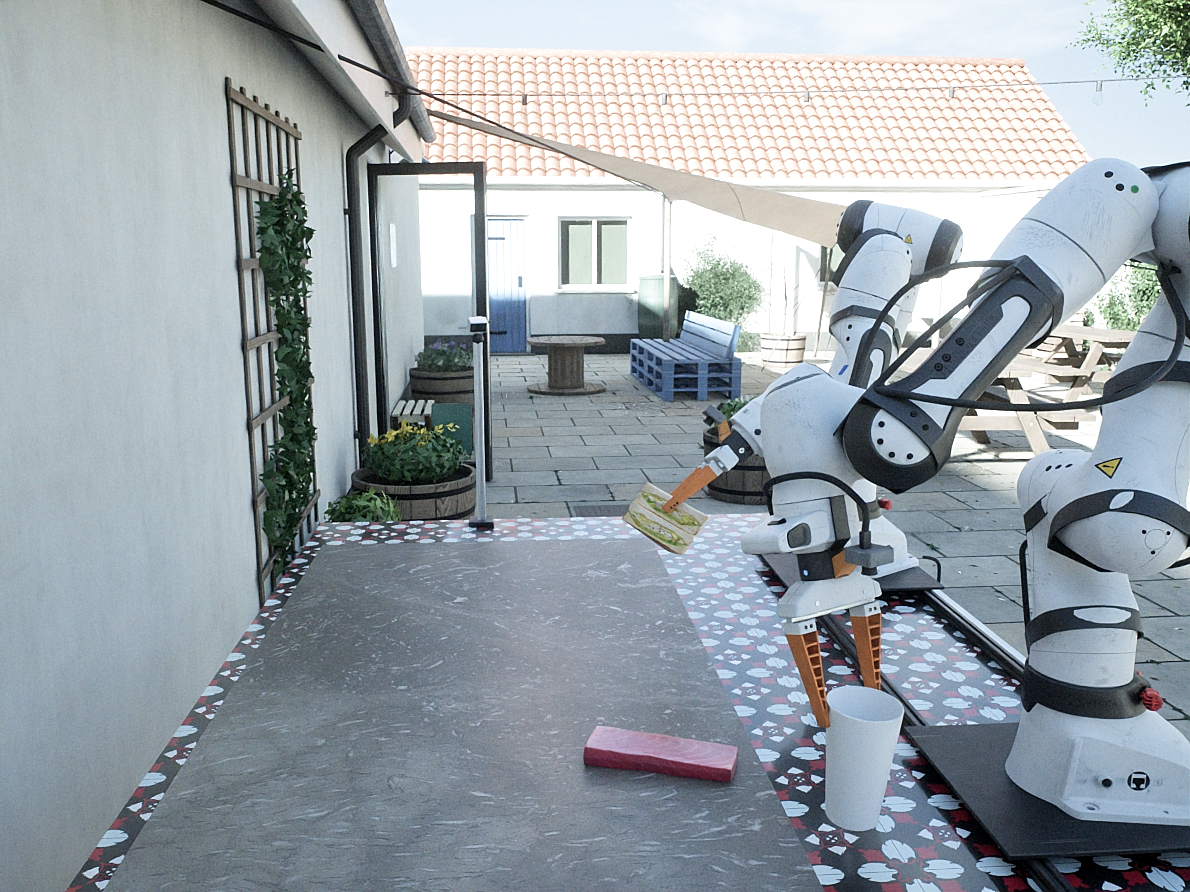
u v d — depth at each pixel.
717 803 1.205
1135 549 1.032
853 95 16.487
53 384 1.701
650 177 9.674
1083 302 1.036
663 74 16.578
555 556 2.177
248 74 3.196
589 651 1.661
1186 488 1.072
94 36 1.916
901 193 15.117
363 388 5.544
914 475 0.976
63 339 1.746
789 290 15.215
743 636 1.734
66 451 1.749
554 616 1.820
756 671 1.590
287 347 3.554
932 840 1.134
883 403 0.972
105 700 1.902
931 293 15.454
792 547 1.037
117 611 1.973
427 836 1.138
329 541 2.301
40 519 1.641
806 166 15.046
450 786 1.244
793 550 1.040
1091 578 1.165
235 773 1.275
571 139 15.252
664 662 1.617
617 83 16.335
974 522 5.746
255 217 3.214
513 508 6.067
